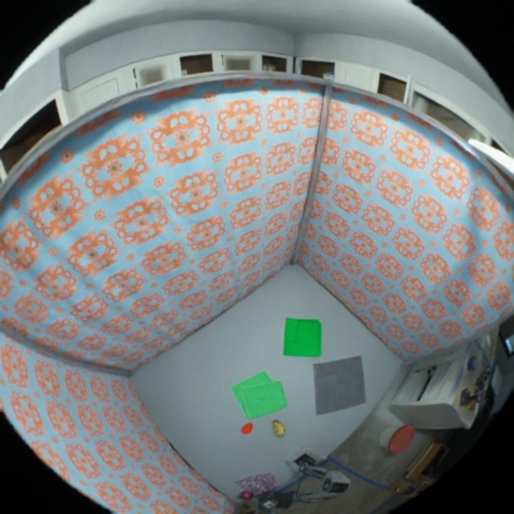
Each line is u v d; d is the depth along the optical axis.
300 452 0.505
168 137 0.307
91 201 0.271
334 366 0.805
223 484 0.372
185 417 0.649
